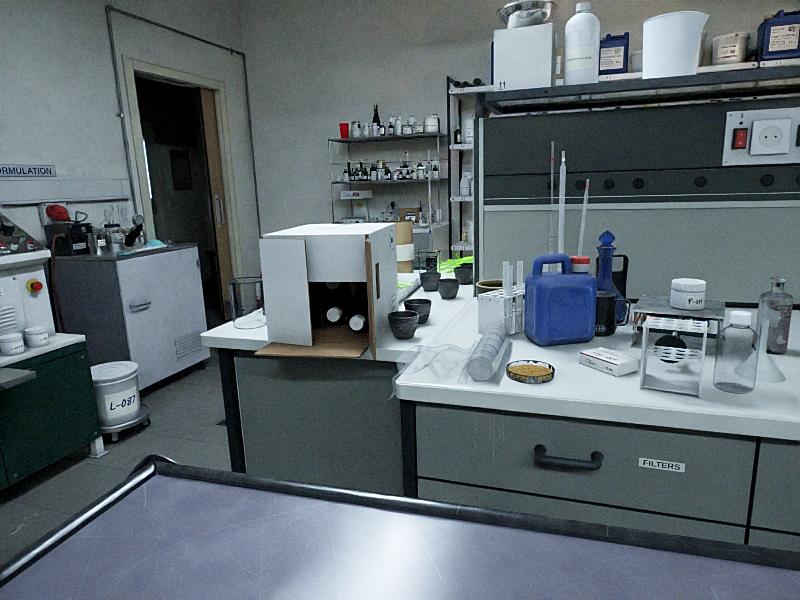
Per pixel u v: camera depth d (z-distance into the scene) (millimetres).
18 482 2394
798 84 1418
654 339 1187
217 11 4756
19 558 312
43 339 2342
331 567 303
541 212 1566
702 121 1387
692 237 1455
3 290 2274
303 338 1218
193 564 309
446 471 1028
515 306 1250
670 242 1475
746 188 1388
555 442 946
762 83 1382
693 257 1465
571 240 1557
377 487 1356
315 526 339
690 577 286
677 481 893
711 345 1133
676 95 1547
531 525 328
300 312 1206
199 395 3330
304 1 4832
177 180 6749
